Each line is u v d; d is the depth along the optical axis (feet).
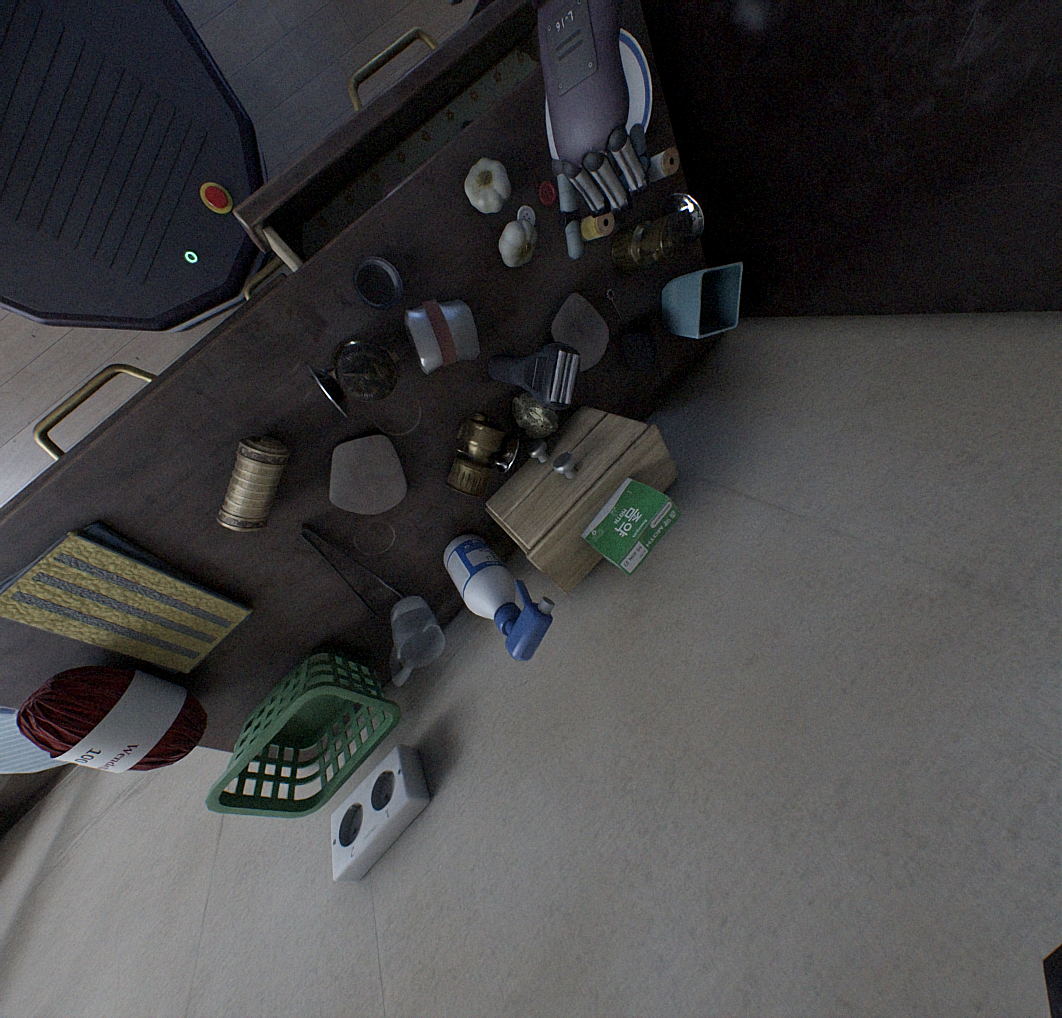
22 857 3.040
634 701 1.292
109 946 1.910
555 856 1.141
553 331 1.634
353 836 1.461
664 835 1.038
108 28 1.907
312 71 2.863
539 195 1.453
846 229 1.572
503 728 1.490
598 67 0.853
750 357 2.055
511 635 1.355
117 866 2.287
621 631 1.475
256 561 1.433
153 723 1.255
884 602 1.094
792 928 0.830
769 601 1.258
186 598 1.323
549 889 1.100
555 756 1.320
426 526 1.733
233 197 2.328
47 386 2.776
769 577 1.305
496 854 1.230
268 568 1.463
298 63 2.813
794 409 1.685
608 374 1.932
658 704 1.246
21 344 2.648
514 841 1.225
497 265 1.478
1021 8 0.967
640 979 0.902
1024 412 1.200
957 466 1.207
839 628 1.113
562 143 0.971
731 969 0.840
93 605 1.203
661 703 1.243
